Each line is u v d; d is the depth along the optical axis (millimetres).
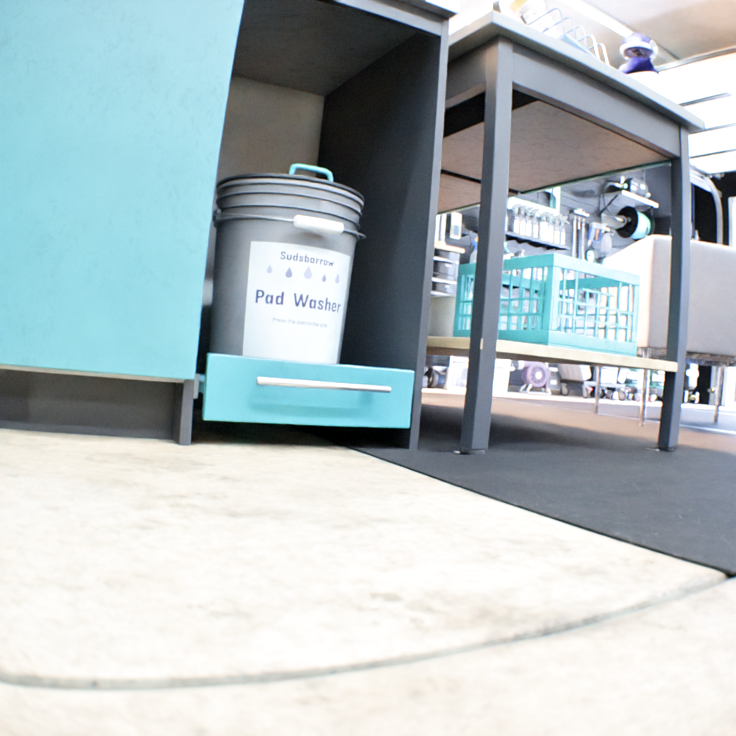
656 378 5474
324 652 352
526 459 1227
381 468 1021
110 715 245
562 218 5299
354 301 1496
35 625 318
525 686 319
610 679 324
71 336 939
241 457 996
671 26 3644
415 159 1303
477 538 638
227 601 413
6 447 816
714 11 3234
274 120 1704
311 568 504
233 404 1063
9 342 894
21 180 889
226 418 1058
